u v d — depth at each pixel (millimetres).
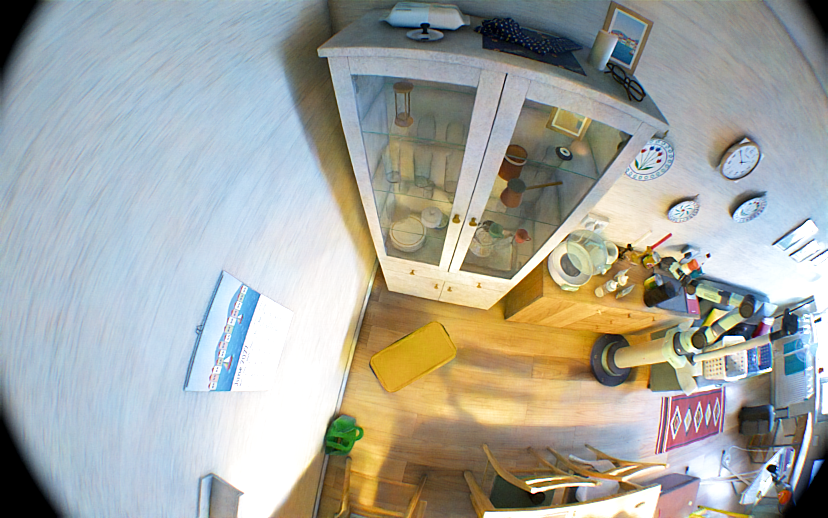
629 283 1266
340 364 1557
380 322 1932
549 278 1277
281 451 802
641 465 769
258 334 661
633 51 430
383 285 2068
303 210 842
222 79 361
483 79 460
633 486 844
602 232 1323
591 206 705
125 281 245
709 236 1020
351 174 1210
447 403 1666
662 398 1551
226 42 327
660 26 383
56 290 113
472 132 591
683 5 286
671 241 1190
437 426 1585
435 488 1355
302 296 939
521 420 1595
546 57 442
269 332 722
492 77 451
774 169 458
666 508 762
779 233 674
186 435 343
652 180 889
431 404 1661
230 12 296
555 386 1706
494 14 554
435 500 1306
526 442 1511
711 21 264
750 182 600
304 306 967
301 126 702
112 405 179
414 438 1540
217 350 484
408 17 452
